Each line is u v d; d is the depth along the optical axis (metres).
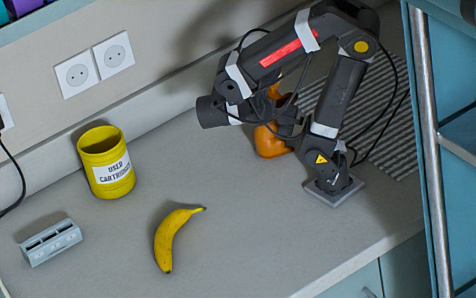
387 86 2.473
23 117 2.384
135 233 2.287
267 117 2.225
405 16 1.632
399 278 2.237
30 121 2.397
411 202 2.182
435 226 1.842
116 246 2.270
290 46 2.046
